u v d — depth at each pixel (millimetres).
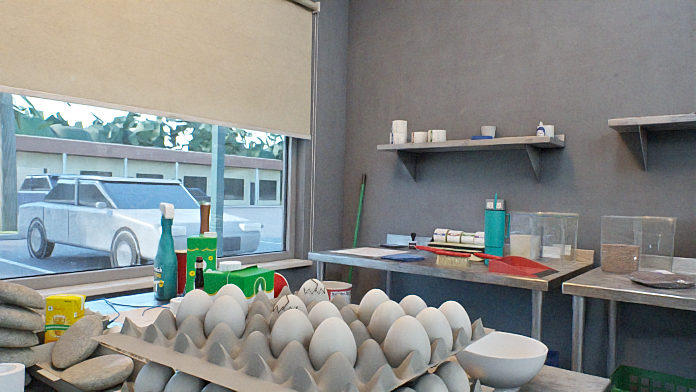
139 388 505
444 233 2859
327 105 3340
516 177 2765
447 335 484
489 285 2854
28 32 1921
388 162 3277
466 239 2784
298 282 3162
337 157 3436
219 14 2620
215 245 1244
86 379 730
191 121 2496
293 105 3062
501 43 2823
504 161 2807
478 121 2902
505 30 2809
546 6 2674
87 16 2093
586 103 2550
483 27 2888
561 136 2611
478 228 2897
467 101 2944
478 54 2905
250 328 527
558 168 2630
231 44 2684
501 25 2823
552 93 2652
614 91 2473
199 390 486
